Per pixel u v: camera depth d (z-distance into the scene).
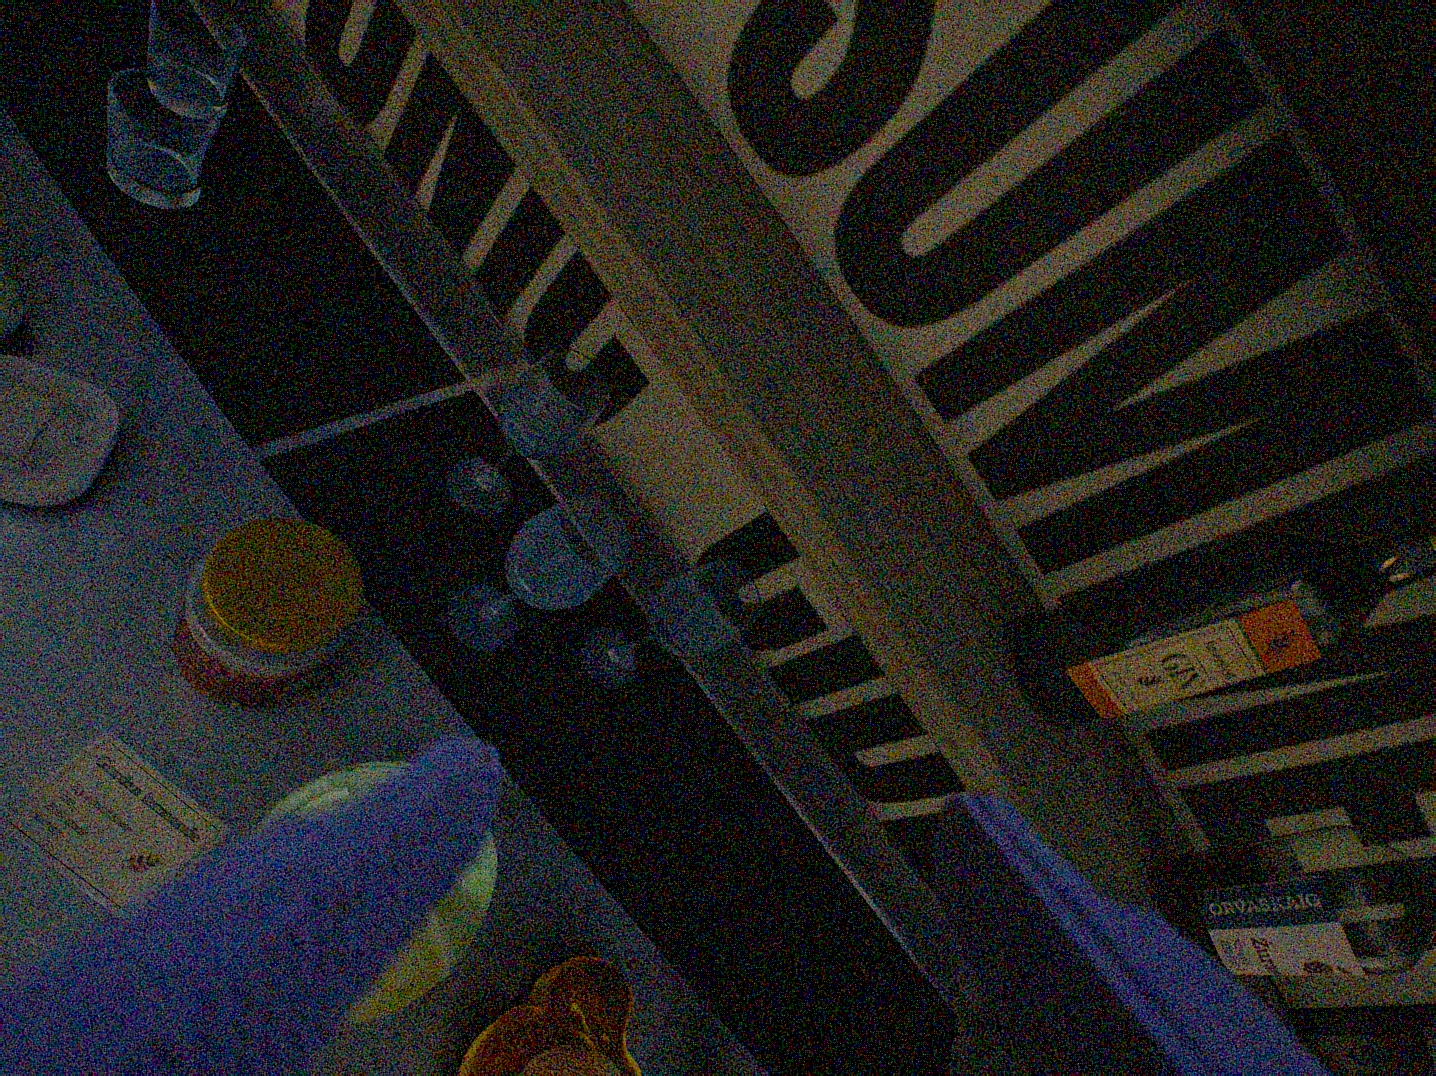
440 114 0.601
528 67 0.323
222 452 0.505
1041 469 0.491
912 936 0.805
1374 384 0.368
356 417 0.604
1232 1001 0.061
